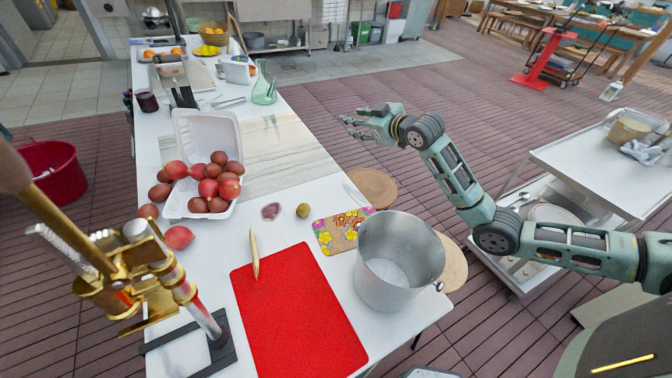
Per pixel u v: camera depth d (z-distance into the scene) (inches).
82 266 12.03
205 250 31.27
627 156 54.86
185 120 35.91
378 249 31.10
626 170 51.18
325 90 145.52
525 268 61.26
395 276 30.62
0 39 127.88
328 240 33.40
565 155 53.33
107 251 12.17
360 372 23.88
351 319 26.98
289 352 24.37
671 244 18.04
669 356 11.89
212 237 32.61
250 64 72.53
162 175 36.62
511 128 130.87
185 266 29.67
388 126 25.81
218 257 30.76
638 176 50.06
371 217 26.52
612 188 46.85
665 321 13.41
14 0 164.57
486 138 122.30
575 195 60.82
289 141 48.09
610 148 56.64
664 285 17.42
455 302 65.59
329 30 201.51
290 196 38.51
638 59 154.52
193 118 36.15
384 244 30.53
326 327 26.13
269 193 38.55
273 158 44.28
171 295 17.25
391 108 26.26
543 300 67.73
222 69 67.50
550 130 132.45
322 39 188.45
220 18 164.35
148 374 22.54
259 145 46.55
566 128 135.25
